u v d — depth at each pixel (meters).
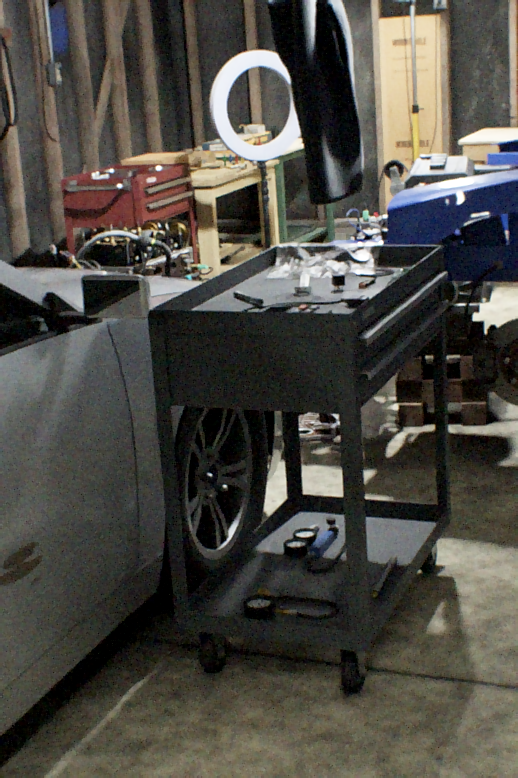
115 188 5.653
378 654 3.079
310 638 2.848
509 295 6.825
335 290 3.074
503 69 7.465
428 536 3.282
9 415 2.426
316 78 4.107
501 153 5.147
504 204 3.672
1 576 2.389
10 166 6.458
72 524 2.627
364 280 3.167
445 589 3.401
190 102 8.248
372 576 3.179
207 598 3.119
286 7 4.130
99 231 7.298
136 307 2.574
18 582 2.450
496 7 7.380
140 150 7.859
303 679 2.986
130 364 2.861
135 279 2.560
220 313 2.704
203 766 2.663
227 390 2.755
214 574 3.158
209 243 6.304
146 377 2.921
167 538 3.114
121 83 7.433
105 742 2.780
